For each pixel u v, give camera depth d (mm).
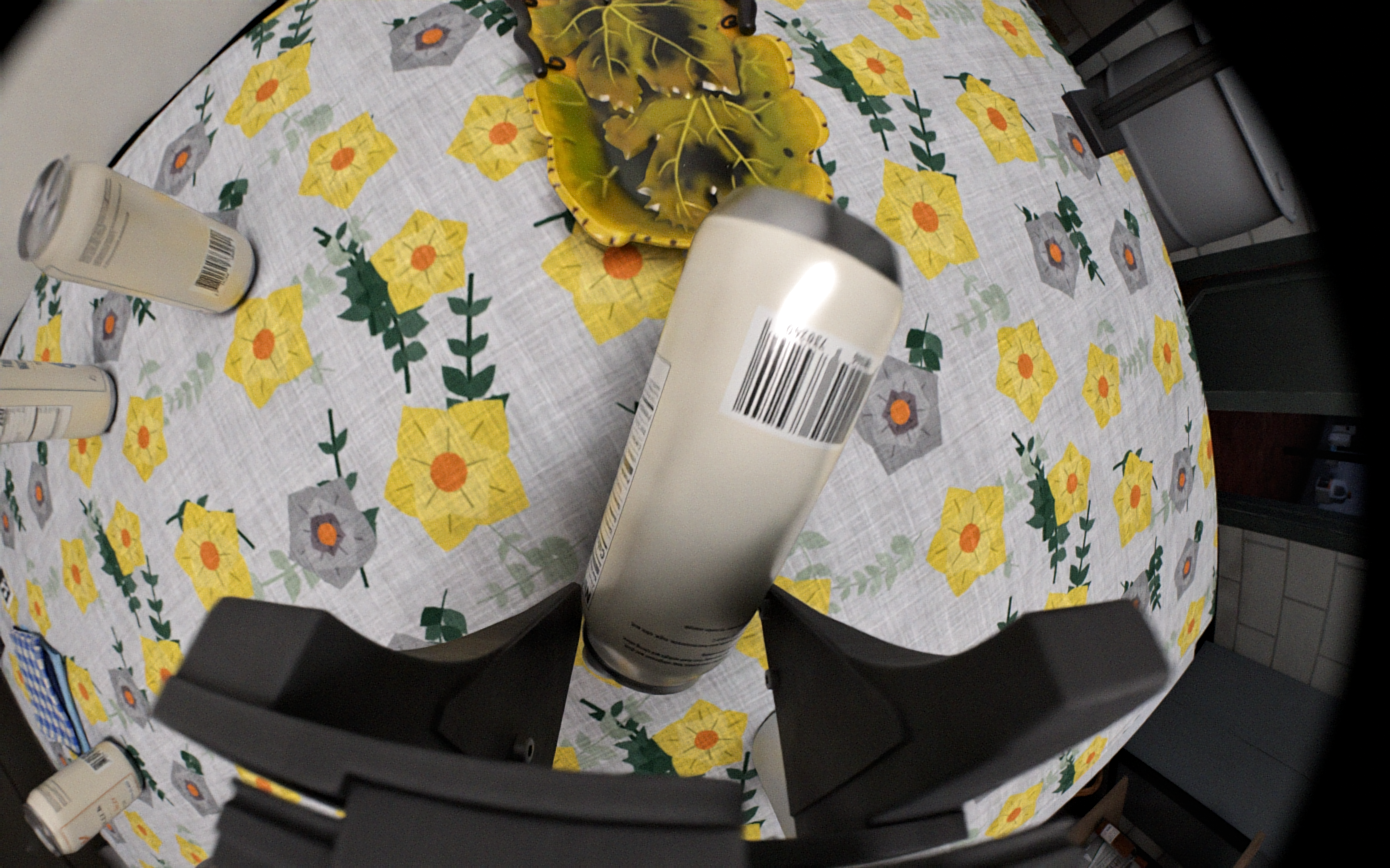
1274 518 617
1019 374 216
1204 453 223
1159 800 839
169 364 211
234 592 234
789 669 110
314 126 191
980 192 199
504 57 188
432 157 198
